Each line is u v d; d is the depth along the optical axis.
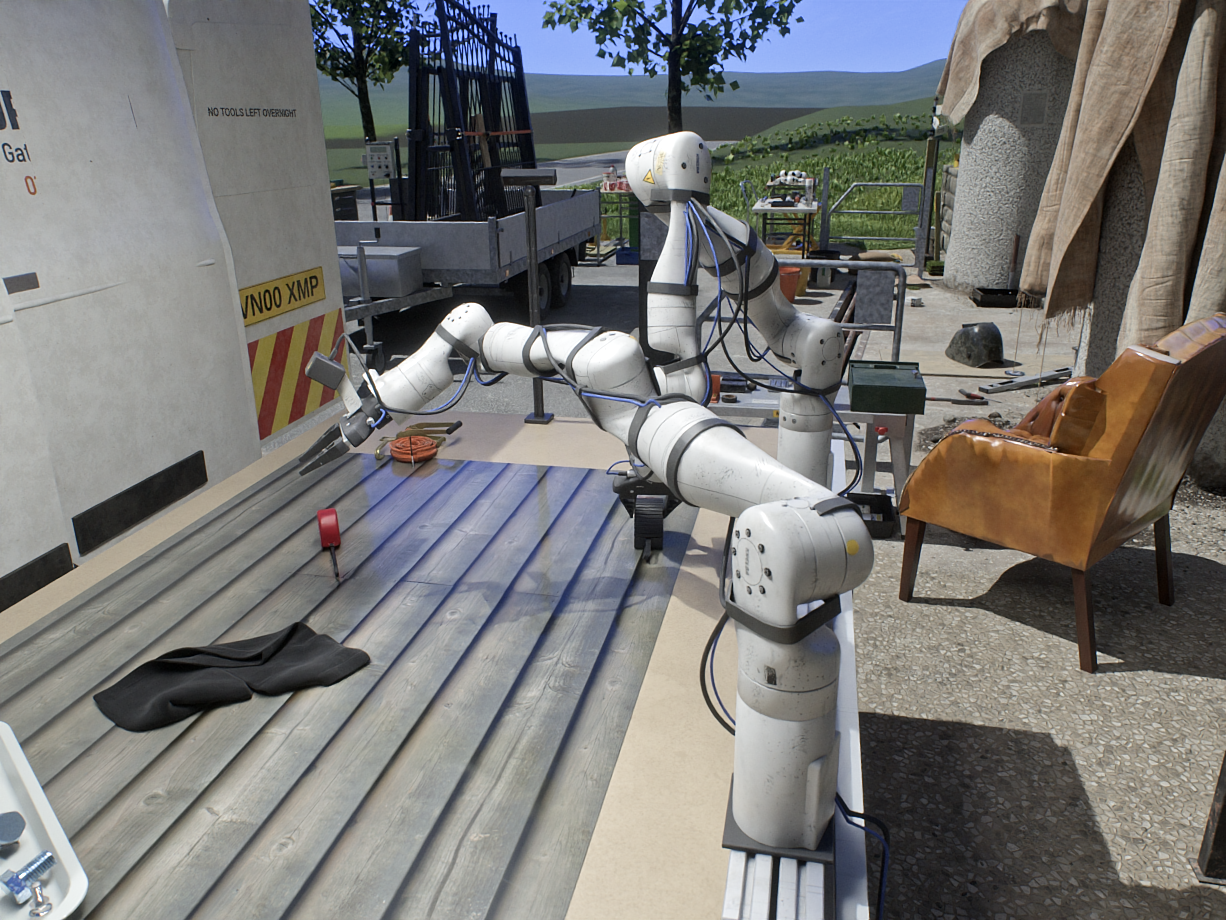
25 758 1.022
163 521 1.693
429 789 0.995
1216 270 3.325
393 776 1.016
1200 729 2.306
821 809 0.839
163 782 1.012
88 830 0.944
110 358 1.900
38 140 1.750
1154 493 2.653
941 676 2.542
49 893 0.862
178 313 2.099
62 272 1.774
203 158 2.253
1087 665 2.546
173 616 1.359
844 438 4.017
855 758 1.040
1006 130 7.602
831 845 0.849
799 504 0.777
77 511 1.842
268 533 1.634
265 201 2.718
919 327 6.840
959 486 2.652
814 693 0.793
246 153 2.608
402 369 1.321
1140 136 3.581
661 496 1.770
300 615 1.356
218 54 2.463
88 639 1.301
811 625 0.768
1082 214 3.665
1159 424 2.332
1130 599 2.933
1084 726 2.324
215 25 2.444
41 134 1.758
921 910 1.790
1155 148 3.567
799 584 0.746
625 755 1.046
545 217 6.840
